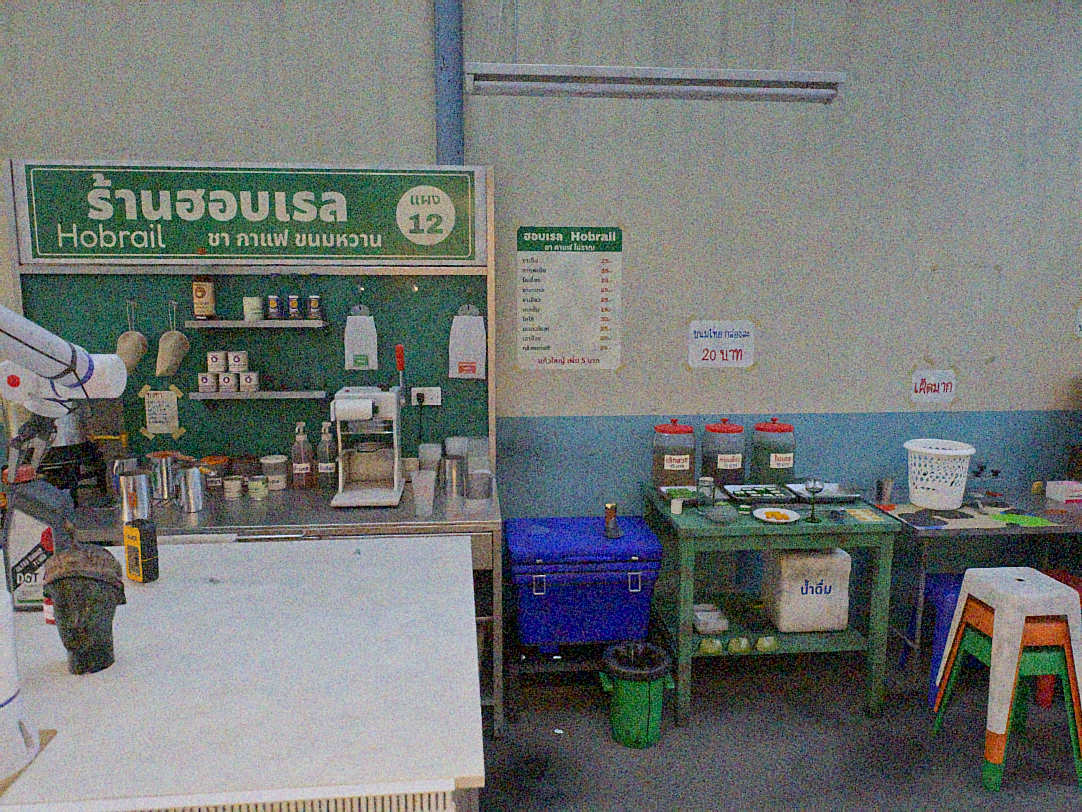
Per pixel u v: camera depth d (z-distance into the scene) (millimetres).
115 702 1581
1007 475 3814
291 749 1423
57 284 3194
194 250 3212
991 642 2776
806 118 3498
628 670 2869
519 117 3392
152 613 2008
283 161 3334
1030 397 3770
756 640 3122
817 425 3697
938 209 3606
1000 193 3620
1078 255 3693
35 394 1792
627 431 3623
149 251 3197
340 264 3269
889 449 3744
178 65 3248
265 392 3157
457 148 3284
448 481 3169
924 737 3016
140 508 2835
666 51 3407
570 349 3547
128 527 2194
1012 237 3654
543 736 3018
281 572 2294
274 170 3196
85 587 1639
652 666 3031
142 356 3220
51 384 1794
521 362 3536
